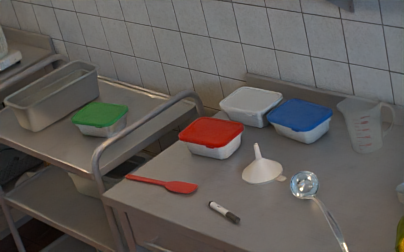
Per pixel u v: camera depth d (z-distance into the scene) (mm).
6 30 4424
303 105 3114
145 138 3415
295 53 3216
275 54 3286
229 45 3426
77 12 3990
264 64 3347
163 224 2893
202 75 3617
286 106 3133
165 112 3576
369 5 2893
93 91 3776
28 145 3594
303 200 2791
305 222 2698
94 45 4019
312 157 2975
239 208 2828
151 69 3823
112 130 3475
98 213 3709
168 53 3696
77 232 3606
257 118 3158
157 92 3704
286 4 3131
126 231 3126
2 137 3670
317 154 2984
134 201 2986
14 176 4613
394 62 2935
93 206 3760
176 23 3572
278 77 3330
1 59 4145
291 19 3149
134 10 3711
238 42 3387
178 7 3519
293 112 3089
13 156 4831
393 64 2942
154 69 3810
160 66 3772
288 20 3161
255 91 3269
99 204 3762
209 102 3668
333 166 2907
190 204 2903
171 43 3652
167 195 2974
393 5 2831
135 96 3744
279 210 2775
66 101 3704
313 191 2804
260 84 3384
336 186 2814
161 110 3400
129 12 3740
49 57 3997
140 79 3909
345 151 2963
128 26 3789
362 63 3028
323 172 2891
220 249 2793
